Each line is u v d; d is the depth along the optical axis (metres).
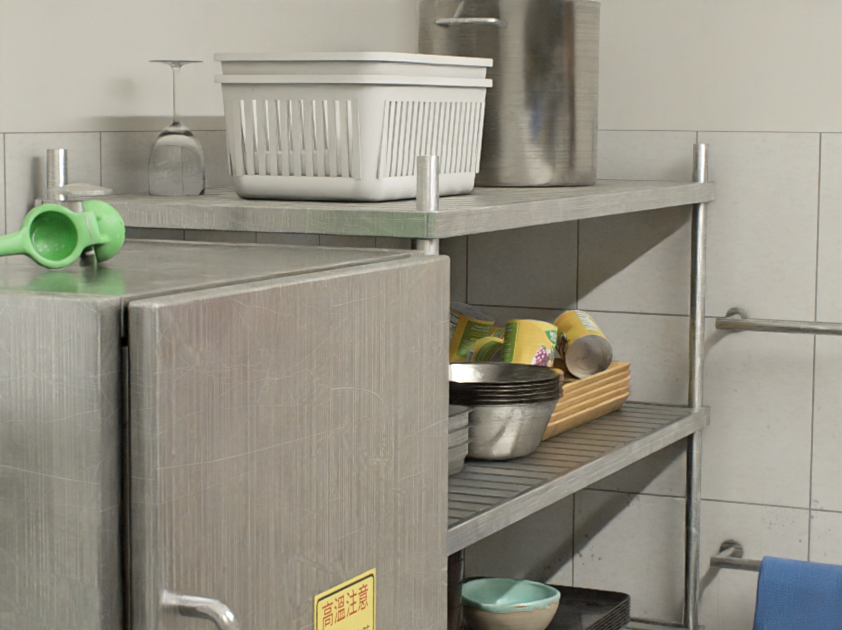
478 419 2.577
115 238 1.854
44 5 2.357
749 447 3.143
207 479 1.640
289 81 2.302
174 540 1.596
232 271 1.803
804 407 3.100
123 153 2.528
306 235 2.999
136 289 1.617
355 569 1.906
